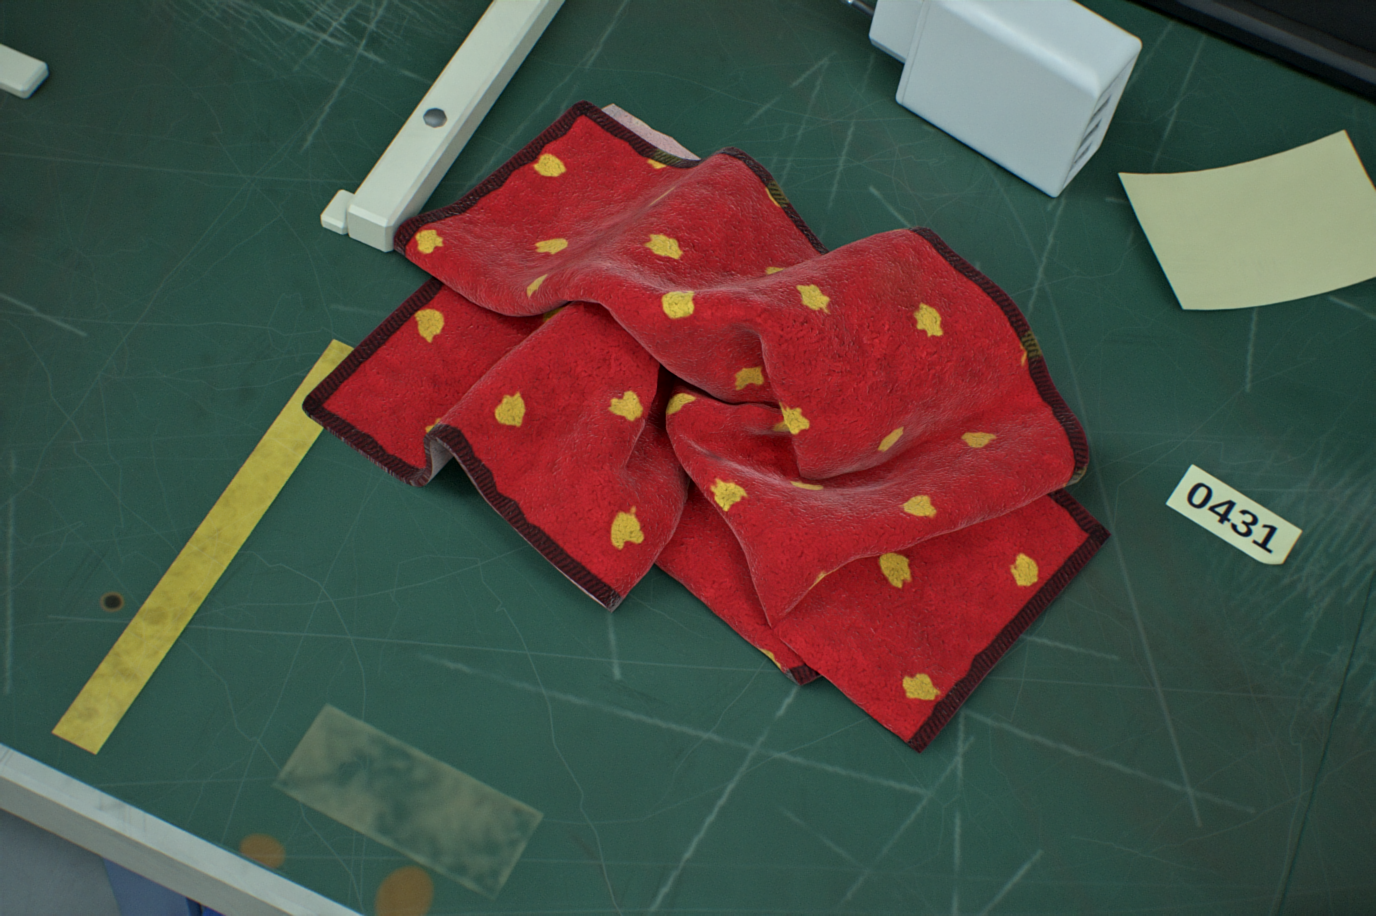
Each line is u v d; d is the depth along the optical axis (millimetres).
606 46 615
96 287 545
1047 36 568
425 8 614
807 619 502
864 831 487
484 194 571
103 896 1045
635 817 482
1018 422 536
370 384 536
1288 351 582
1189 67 640
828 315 501
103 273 548
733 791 489
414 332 547
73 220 556
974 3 572
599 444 502
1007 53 572
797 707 503
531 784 484
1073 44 567
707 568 508
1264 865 495
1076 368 570
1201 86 636
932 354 519
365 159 580
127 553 504
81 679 484
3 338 533
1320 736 516
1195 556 541
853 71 621
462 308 553
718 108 607
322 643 497
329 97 591
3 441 517
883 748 500
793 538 495
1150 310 585
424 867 469
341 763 481
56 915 1037
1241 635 529
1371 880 496
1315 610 536
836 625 504
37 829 1060
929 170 603
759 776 492
